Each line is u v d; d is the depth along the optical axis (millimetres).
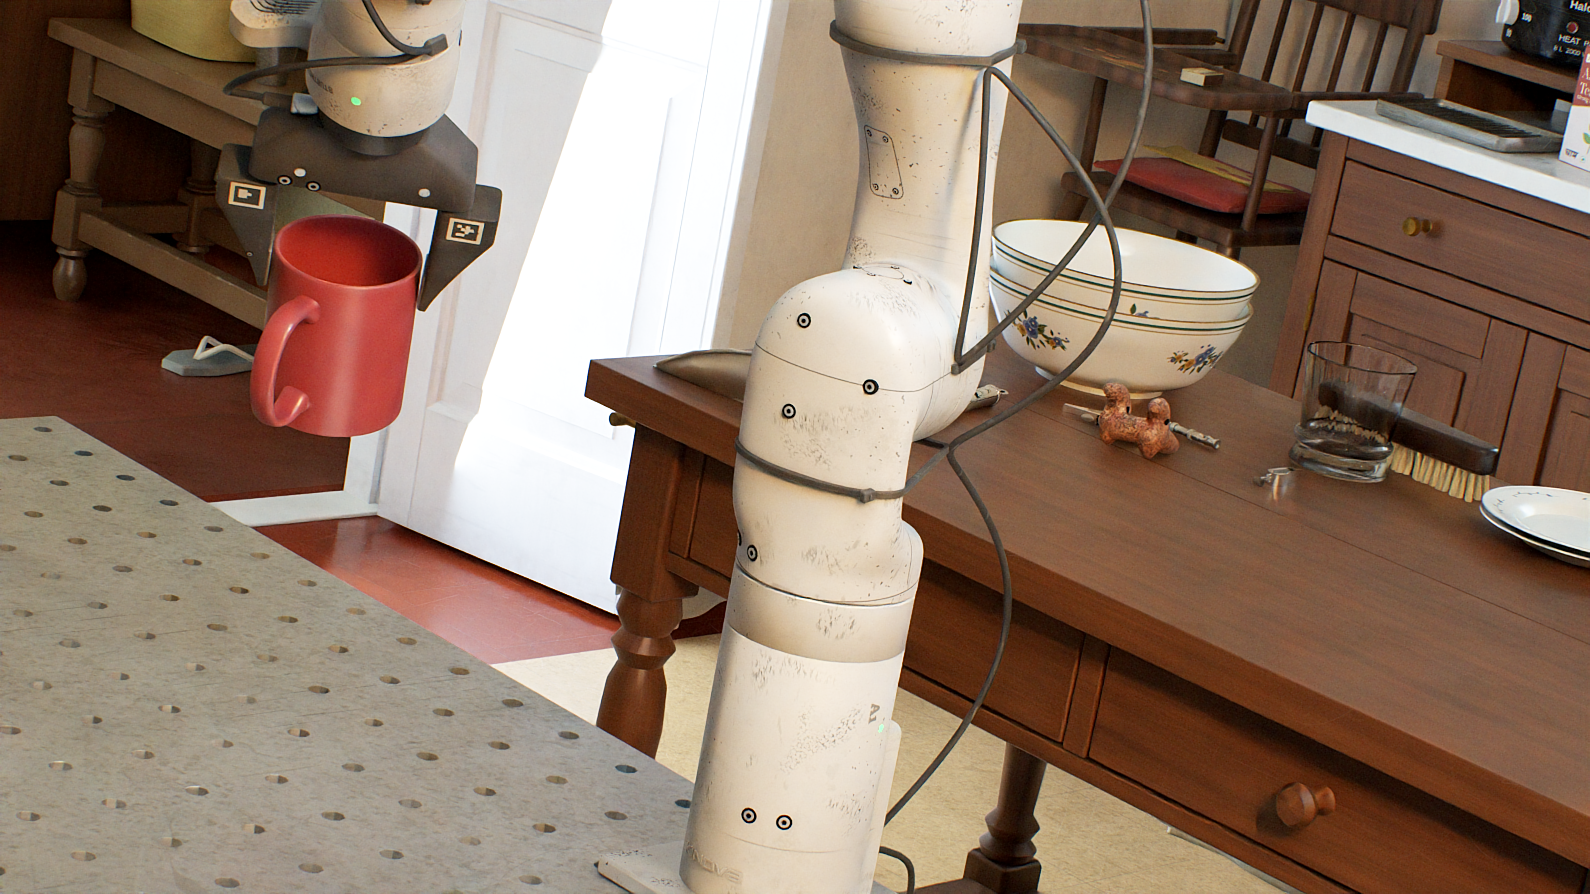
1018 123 4977
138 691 1983
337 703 2017
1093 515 2652
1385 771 2303
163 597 2143
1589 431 4272
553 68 4529
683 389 2797
